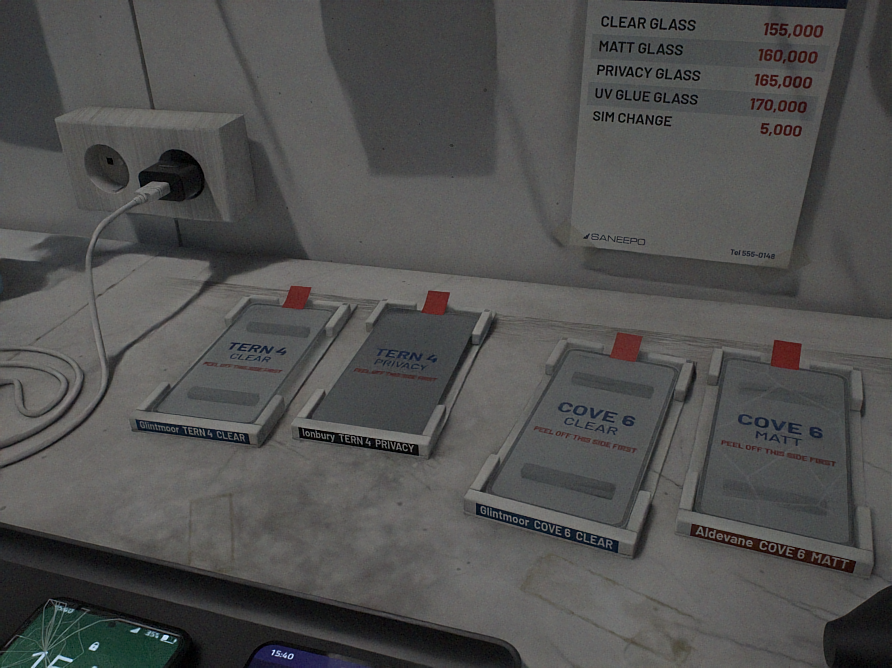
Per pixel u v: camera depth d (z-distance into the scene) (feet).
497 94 1.893
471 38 1.848
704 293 1.985
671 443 1.491
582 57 1.800
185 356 1.807
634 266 2.003
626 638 1.126
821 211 1.815
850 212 1.798
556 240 2.028
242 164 2.089
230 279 2.134
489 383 1.678
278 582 1.233
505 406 1.607
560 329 1.859
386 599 1.198
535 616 1.163
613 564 1.243
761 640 1.116
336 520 1.344
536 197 1.988
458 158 1.996
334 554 1.279
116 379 1.734
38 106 2.272
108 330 1.919
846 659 0.973
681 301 1.955
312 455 1.493
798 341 1.782
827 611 1.155
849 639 0.975
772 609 1.161
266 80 2.040
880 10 1.600
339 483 1.424
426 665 1.083
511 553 1.269
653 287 2.015
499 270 2.113
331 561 1.266
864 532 1.237
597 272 2.038
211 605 1.177
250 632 1.138
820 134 1.739
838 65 1.666
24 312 2.010
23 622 1.126
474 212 2.054
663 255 1.968
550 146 1.917
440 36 1.866
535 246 2.052
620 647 1.114
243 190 2.109
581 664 1.092
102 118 2.074
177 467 1.475
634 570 1.232
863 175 1.754
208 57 2.055
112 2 2.056
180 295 2.063
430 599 1.196
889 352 1.733
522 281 2.110
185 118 2.050
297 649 1.070
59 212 2.436
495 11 1.805
